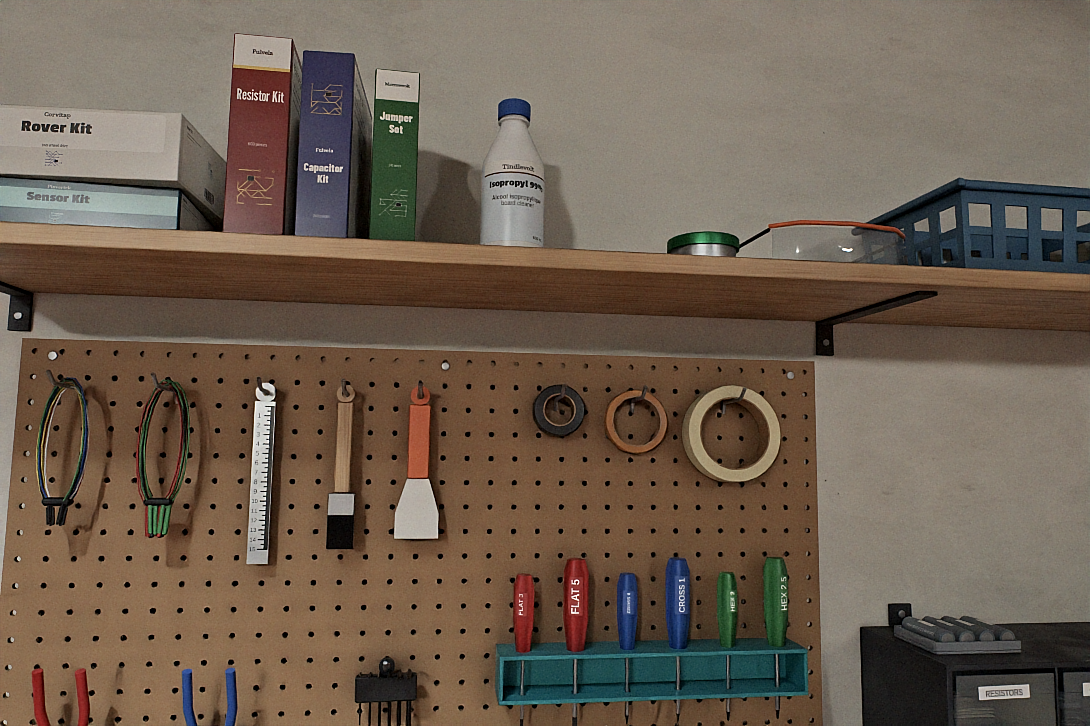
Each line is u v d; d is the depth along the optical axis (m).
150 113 0.653
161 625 0.763
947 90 0.978
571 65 0.910
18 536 0.753
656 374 0.860
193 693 0.760
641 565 0.835
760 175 0.930
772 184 0.931
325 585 0.788
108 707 0.749
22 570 0.750
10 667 0.764
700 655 0.785
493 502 0.820
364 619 0.790
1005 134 0.983
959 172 0.968
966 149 0.973
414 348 0.851
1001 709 0.821
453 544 0.810
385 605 0.794
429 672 0.794
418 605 0.799
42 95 0.823
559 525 0.827
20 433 0.763
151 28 0.847
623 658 0.819
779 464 0.869
